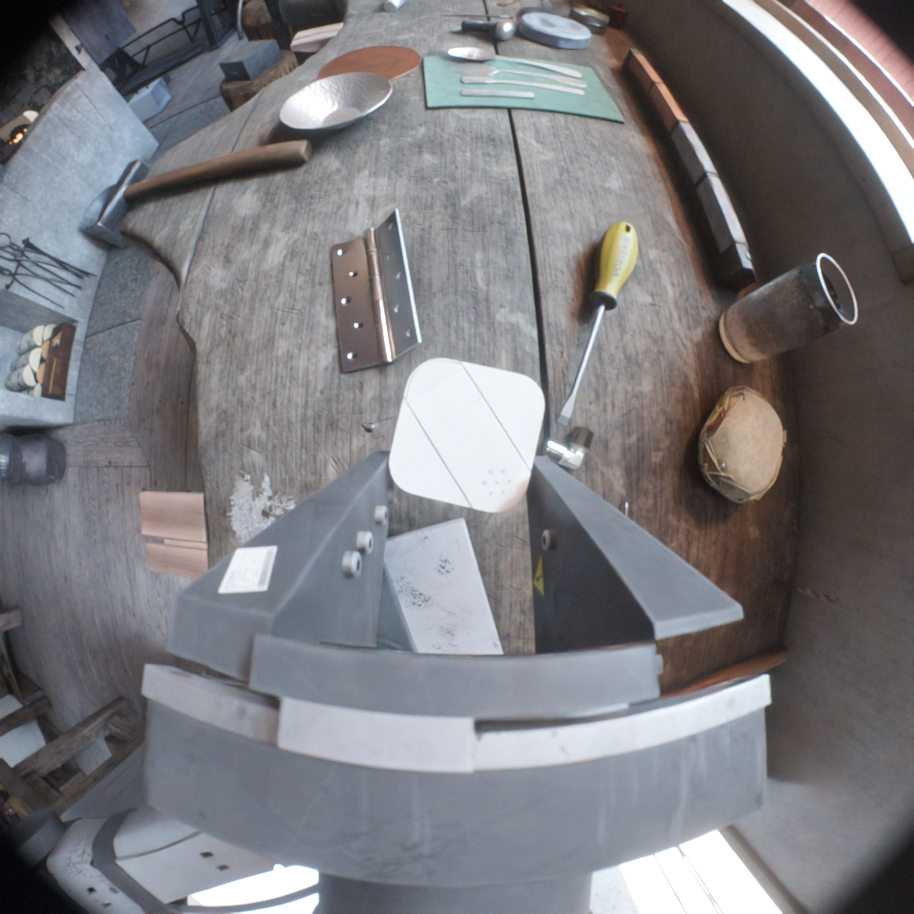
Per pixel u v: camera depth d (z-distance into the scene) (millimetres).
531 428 117
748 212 296
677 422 277
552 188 286
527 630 265
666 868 511
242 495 262
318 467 266
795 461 281
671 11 209
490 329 275
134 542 1014
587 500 87
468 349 275
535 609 106
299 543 59
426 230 279
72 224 764
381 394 271
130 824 57
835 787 112
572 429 274
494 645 247
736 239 237
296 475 265
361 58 292
